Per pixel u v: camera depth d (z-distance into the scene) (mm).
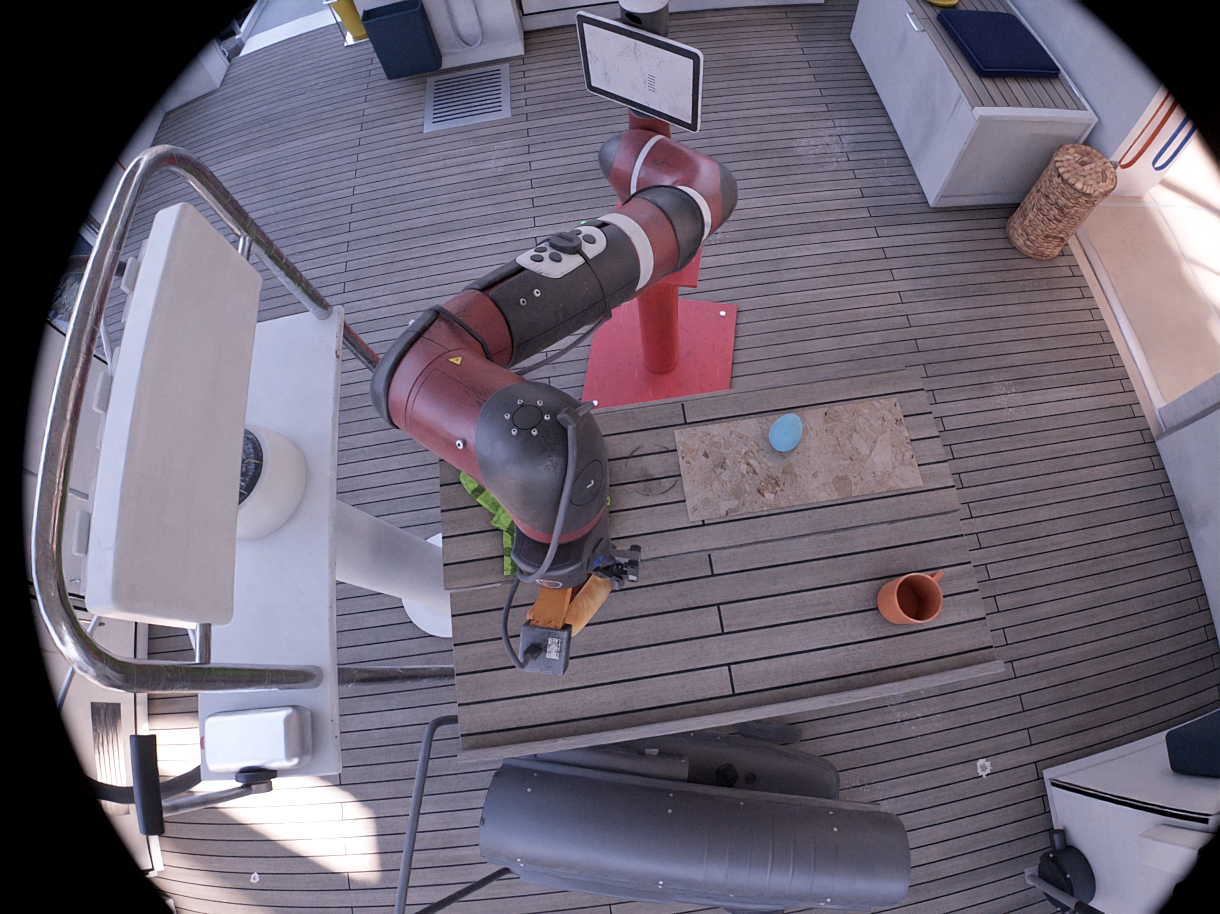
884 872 1077
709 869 1088
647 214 607
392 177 2238
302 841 1525
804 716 1621
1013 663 1650
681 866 1091
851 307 2013
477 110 2337
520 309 482
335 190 2230
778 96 2337
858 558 1010
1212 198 2215
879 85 2315
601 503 444
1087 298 2025
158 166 492
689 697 948
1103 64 1641
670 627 981
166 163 506
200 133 2408
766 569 1006
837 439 1073
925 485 1046
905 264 2067
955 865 1489
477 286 470
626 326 1987
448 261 2099
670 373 1931
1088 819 1283
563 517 392
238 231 662
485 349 447
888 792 1555
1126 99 1603
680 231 634
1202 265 2086
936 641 967
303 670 674
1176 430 1757
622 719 940
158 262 521
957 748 1584
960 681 1639
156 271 517
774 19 2508
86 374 405
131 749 470
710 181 967
